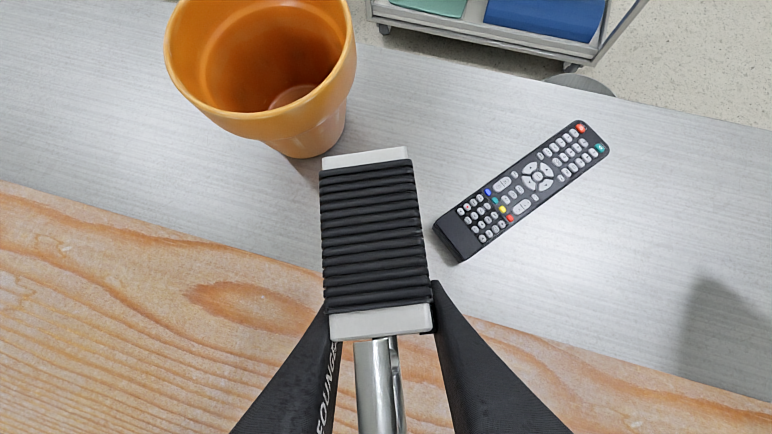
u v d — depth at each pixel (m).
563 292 0.315
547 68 1.398
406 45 1.452
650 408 0.287
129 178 0.361
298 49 0.326
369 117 0.367
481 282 0.320
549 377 0.296
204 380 0.306
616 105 0.359
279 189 0.351
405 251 0.099
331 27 0.282
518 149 0.351
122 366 0.312
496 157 0.350
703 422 0.283
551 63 1.403
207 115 0.240
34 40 0.410
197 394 0.303
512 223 0.311
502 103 0.365
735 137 0.345
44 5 0.423
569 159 0.324
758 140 0.344
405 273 0.097
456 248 0.307
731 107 1.324
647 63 1.386
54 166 0.367
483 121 0.361
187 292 0.326
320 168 0.355
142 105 0.382
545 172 0.320
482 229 0.311
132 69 0.394
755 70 1.359
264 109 0.355
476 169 0.348
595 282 0.316
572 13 1.170
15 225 0.350
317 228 0.339
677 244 0.322
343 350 0.308
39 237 0.346
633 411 0.287
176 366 0.310
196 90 0.259
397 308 0.095
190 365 0.310
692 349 0.299
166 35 0.243
